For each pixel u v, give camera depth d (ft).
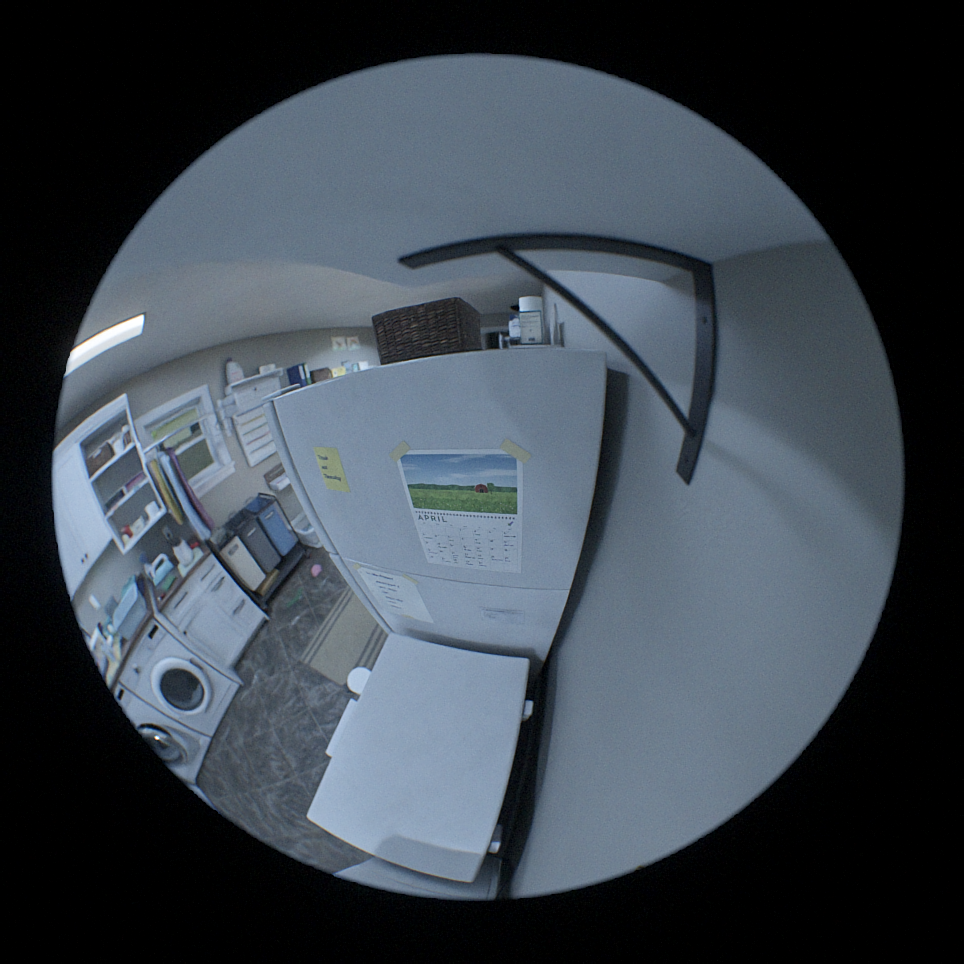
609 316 1.040
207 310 1.967
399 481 1.402
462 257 0.421
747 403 0.265
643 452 0.833
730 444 0.335
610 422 1.271
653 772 0.180
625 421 1.026
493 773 0.997
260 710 2.276
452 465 1.265
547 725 1.761
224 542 4.050
